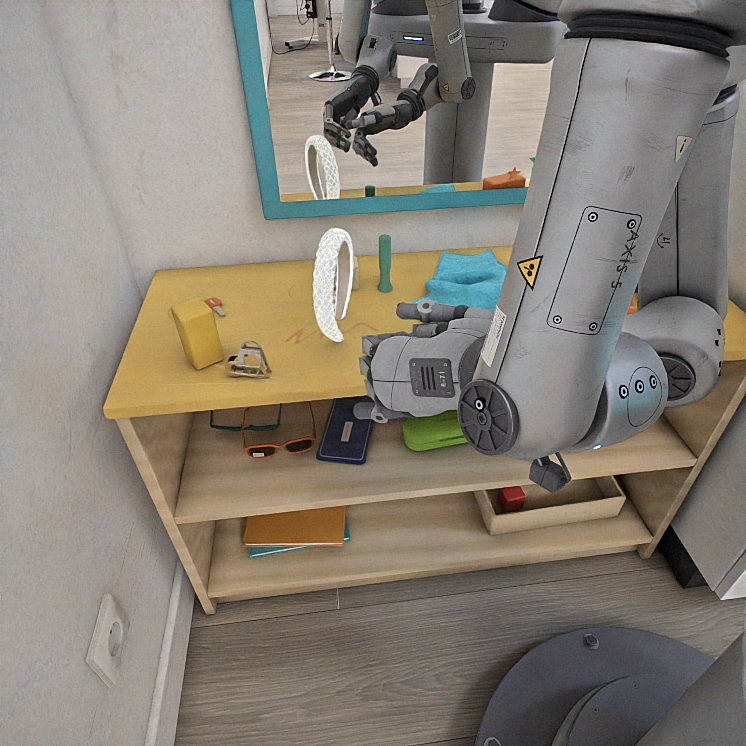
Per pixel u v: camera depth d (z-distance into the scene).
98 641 0.640
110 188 0.808
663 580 1.048
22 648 0.508
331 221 0.886
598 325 0.265
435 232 0.923
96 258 0.756
